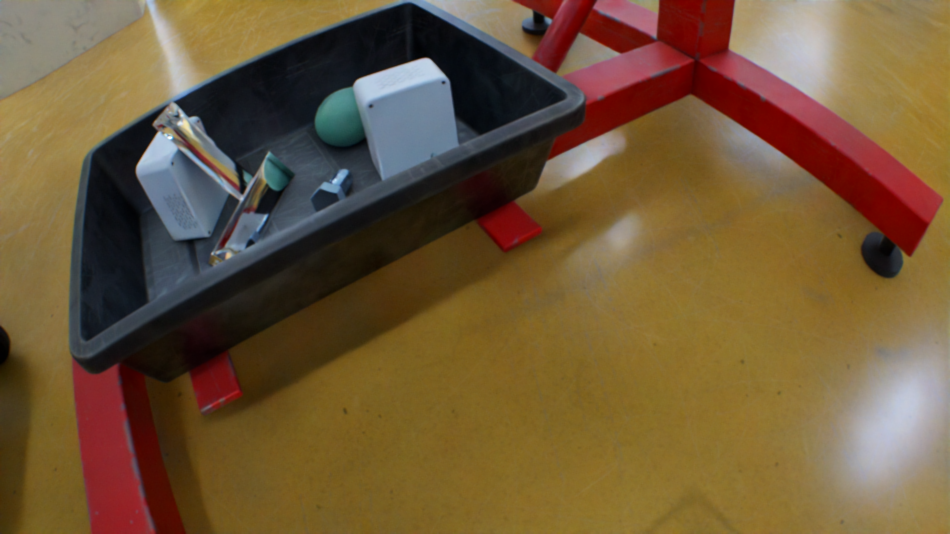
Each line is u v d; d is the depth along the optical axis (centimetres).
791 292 53.7
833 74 86.5
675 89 67.1
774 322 51.4
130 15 160.7
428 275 59.9
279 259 32.8
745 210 62.7
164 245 48.0
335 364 52.9
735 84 61.9
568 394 48.7
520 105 47.0
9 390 51.3
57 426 47.6
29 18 133.8
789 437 42.7
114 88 114.4
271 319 39.6
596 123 62.5
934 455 37.4
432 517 41.8
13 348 56.4
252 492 43.6
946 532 32.8
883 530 34.0
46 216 78.3
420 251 62.4
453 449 46.0
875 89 83.4
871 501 36.2
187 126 42.9
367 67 59.8
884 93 82.5
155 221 50.8
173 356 35.2
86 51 154.7
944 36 106.9
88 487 31.2
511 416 47.8
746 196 64.4
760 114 60.6
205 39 122.5
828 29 102.5
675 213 63.3
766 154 69.9
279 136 58.0
